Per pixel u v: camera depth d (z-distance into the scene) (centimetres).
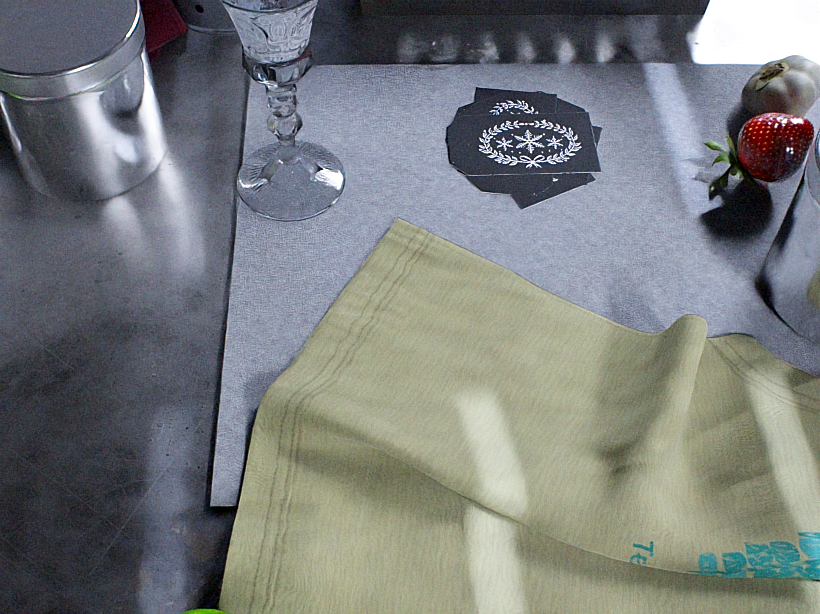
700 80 67.2
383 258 57.9
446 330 55.1
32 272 57.9
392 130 64.2
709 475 50.3
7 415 52.5
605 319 55.8
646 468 48.3
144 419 52.5
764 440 51.4
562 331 55.2
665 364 51.3
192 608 46.7
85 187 59.8
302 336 55.1
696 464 50.6
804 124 58.2
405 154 63.0
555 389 53.1
